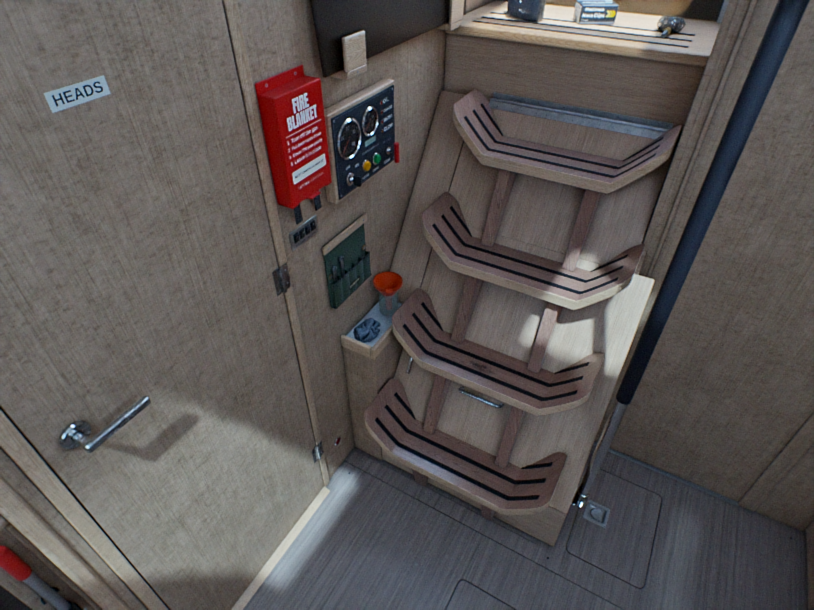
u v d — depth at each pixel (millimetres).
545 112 1552
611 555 1711
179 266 970
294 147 1084
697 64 1303
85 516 963
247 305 1179
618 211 1480
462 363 1603
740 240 1329
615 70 1418
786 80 1096
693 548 1728
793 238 1264
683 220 1372
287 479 1623
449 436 1717
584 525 1790
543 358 1558
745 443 1681
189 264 990
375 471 1953
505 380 1549
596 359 1476
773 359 1468
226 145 975
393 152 1427
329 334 1569
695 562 1693
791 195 1213
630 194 1465
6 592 1629
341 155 1248
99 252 819
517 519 1734
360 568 1682
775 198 1234
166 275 950
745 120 833
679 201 1341
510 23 1550
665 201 1366
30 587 1101
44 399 818
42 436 836
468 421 1693
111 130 773
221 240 1043
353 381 1755
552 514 1612
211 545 1368
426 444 1693
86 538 983
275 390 1397
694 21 1564
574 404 1384
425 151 1720
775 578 1655
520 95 1590
